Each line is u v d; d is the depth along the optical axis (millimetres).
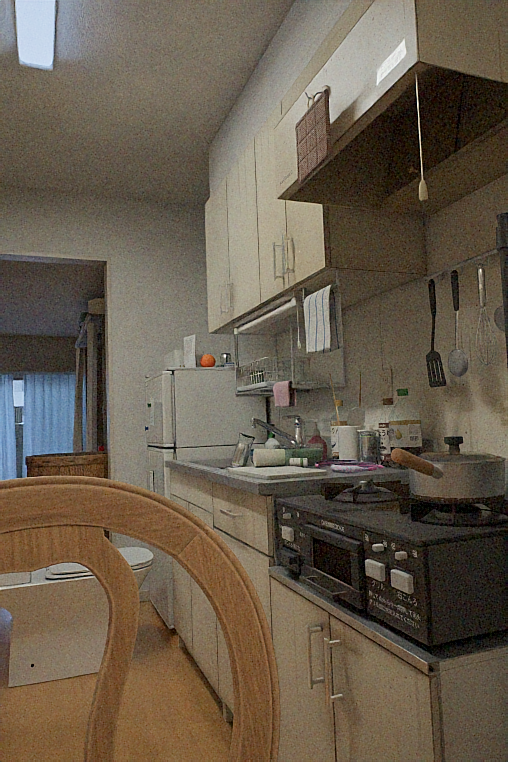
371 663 1006
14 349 8022
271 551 1460
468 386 1557
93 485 587
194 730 1823
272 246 1855
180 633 2392
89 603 2254
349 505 1275
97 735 529
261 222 2033
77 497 574
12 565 524
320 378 2376
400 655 916
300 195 1553
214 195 2569
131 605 573
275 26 1935
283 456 1814
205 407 2773
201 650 2079
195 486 2135
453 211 1606
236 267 2295
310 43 1719
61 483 571
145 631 2718
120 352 3257
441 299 1657
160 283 3376
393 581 943
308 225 1681
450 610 902
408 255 1691
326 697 1096
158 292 3367
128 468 3221
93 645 2281
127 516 592
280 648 1389
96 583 2243
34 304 6076
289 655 1339
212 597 600
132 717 1919
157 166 2948
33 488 552
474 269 1531
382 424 1780
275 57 1972
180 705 1989
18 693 2125
